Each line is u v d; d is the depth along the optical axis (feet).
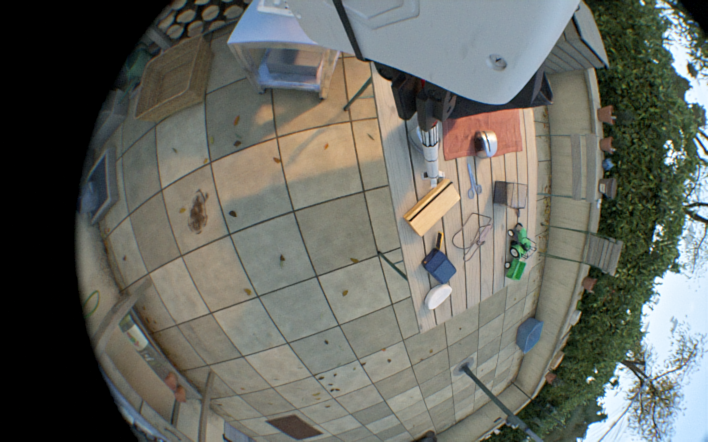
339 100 2.998
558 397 10.083
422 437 8.591
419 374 6.196
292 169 3.004
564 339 8.167
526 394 10.028
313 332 4.010
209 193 2.300
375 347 4.958
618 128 4.536
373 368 5.149
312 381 4.302
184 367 2.234
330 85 2.818
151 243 1.640
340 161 3.377
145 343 1.046
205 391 2.135
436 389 7.076
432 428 8.591
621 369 6.532
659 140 3.213
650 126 3.527
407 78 0.310
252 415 3.511
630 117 3.362
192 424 1.481
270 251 3.175
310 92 2.699
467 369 7.113
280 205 3.074
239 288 2.981
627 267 5.907
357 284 4.232
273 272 3.291
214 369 2.790
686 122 2.004
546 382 11.215
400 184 1.611
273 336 3.543
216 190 2.370
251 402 3.458
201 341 2.574
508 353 9.178
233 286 2.905
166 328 1.959
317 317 3.973
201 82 1.360
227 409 3.019
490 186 2.073
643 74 2.611
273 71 1.895
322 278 3.816
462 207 1.972
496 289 2.652
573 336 8.564
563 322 7.687
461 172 1.852
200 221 2.302
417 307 2.068
